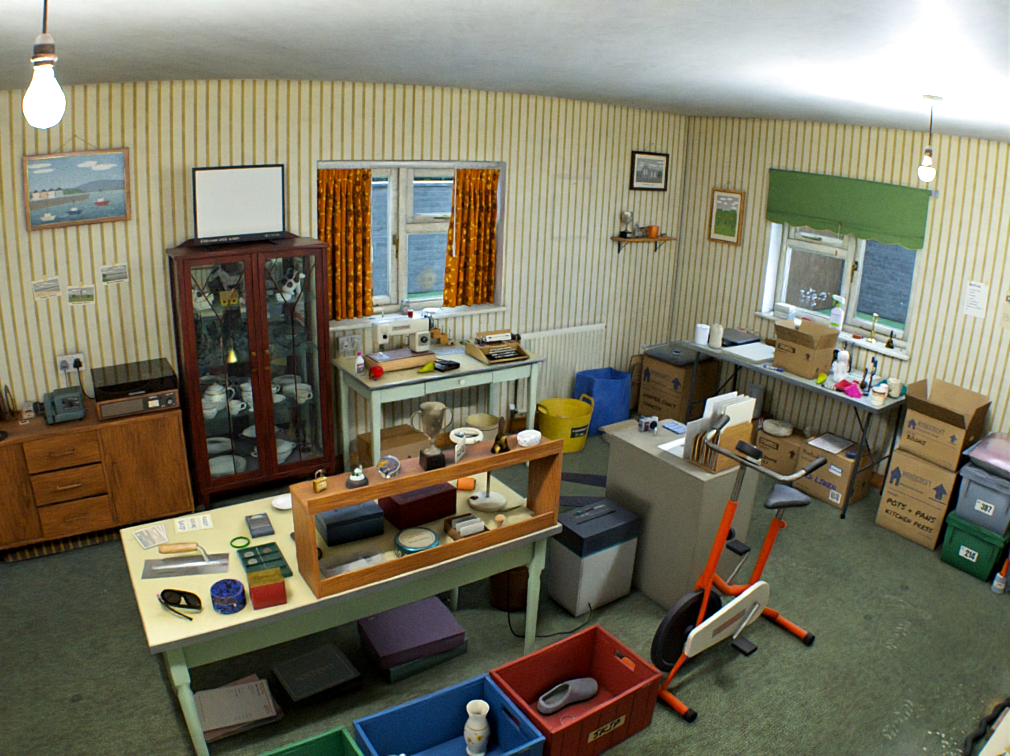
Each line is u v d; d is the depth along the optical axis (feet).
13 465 9.460
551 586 10.556
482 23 6.378
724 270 17.322
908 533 12.289
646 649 9.478
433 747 7.589
